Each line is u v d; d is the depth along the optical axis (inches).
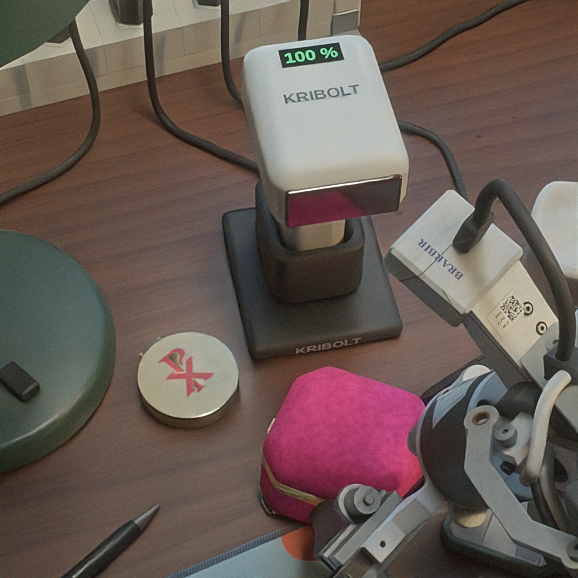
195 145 33.42
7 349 28.28
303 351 29.60
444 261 19.42
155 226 31.79
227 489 27.59
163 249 31.38
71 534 26.73
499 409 19.89
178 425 28.36
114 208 32.06
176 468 27.83
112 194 32.32
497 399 21.43
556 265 17.74
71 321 28.97
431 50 35.88
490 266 19.53
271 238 28.96
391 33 36.21
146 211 32.05
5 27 16.85
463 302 19.18
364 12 36.67
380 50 35.79
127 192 32.39
